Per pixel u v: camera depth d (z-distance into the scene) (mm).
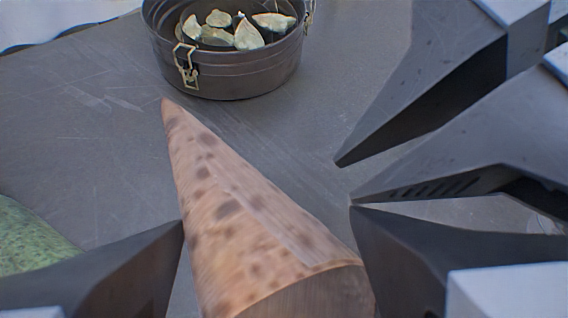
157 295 82
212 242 96
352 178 378
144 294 74
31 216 292
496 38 91
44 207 339
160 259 86
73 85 448
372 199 110
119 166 373
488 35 92
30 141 388
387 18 584
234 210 100
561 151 75
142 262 75
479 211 360
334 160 119
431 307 55
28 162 371
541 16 89
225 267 92
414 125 114
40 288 55
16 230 272
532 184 100
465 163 88
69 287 55
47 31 496
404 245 64
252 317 118
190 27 470
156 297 81
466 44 95
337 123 428
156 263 83
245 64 400
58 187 354
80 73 462
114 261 67
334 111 441
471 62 96
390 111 108
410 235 70
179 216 340
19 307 51
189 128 120
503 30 91
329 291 123
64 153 380
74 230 326
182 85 436
